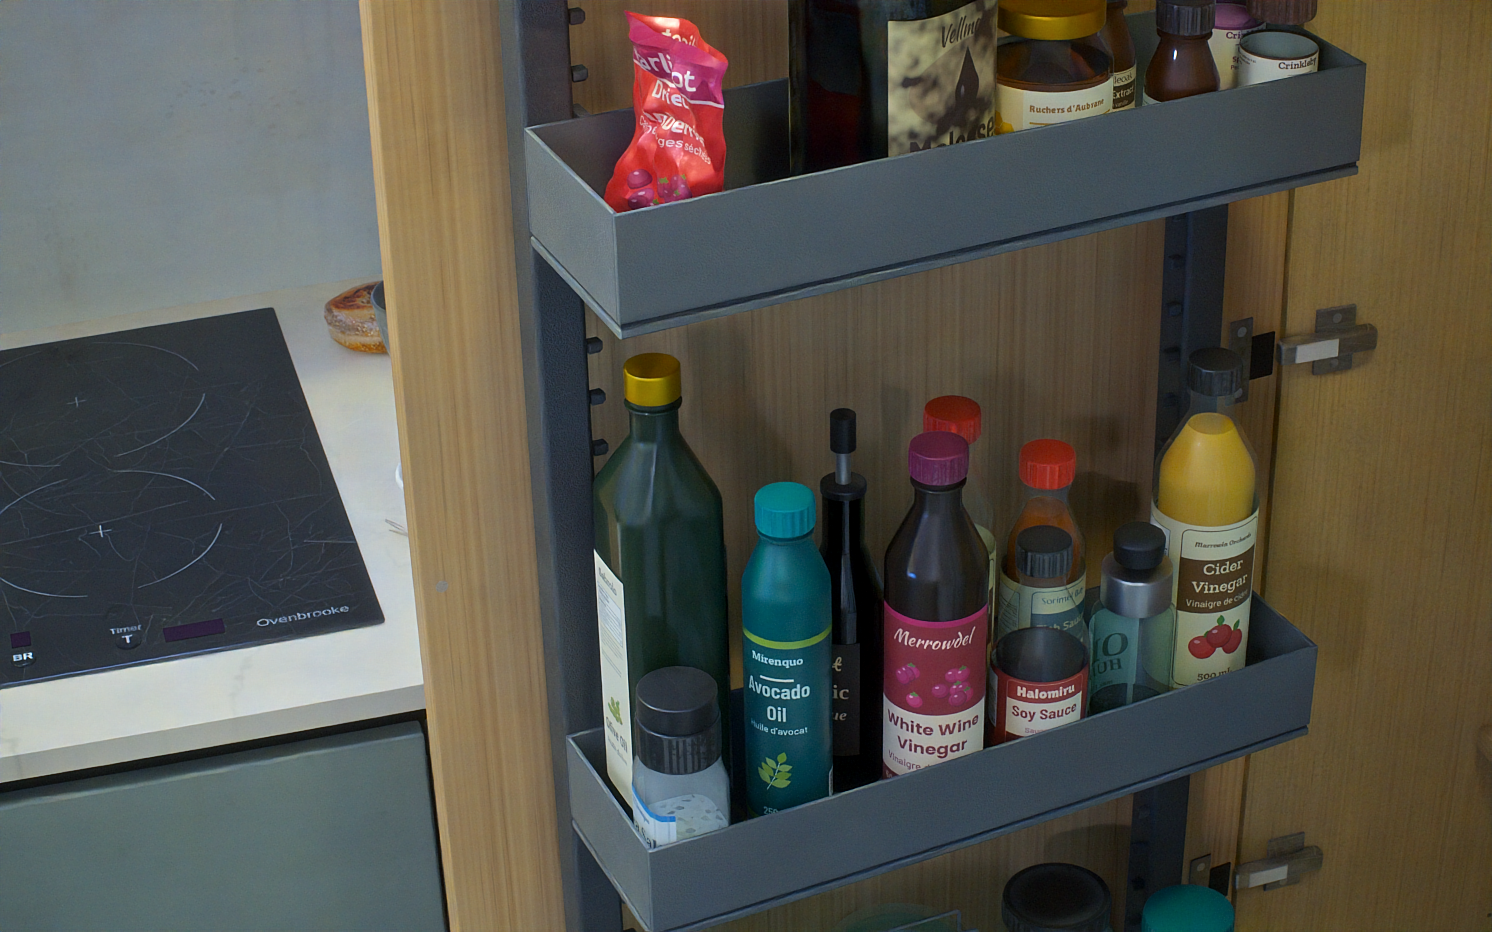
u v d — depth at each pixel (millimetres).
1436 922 2093
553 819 1691
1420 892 2071
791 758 1544
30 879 1778
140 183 2250
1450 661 1969
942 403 1577
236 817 1805
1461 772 2025
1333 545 1882
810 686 1525
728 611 1681
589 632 1573
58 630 1844
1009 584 1646
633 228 1325
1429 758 2007
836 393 1646
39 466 2053
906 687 1552
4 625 1851
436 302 1504
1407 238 1785
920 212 1394
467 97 1459
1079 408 1733
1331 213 1757
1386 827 2026
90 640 1833
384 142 1449
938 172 1388
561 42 1408
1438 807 2034
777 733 1537
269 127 2264
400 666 1806
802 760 1546
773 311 1602
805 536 1492
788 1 1401
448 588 1586
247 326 2259
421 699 1793
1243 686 1644
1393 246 1784
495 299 1519
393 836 1850
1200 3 1437
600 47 1481
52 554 1936
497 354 1534
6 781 1726
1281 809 1982
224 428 2100
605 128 1436
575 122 1427
